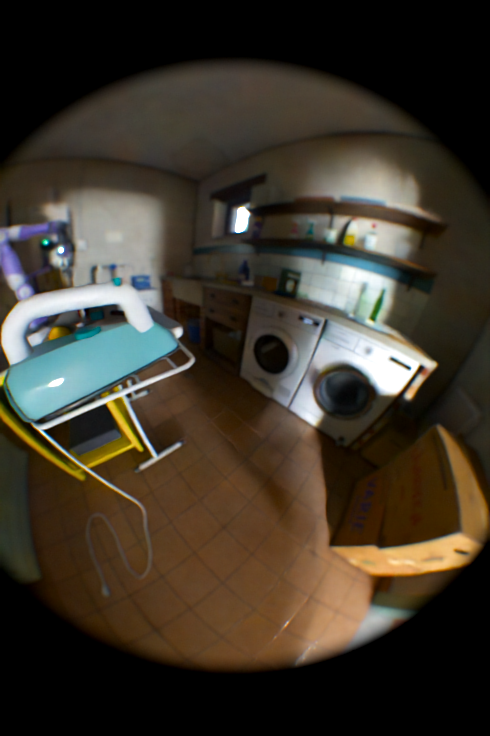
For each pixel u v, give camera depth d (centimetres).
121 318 38.1
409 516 20.7
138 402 116.0
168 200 152.1
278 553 42.9
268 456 91.6
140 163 90.4
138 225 149.4
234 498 67.8
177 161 101.2
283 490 72.3
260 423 114.7
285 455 92.6
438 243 37.7
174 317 225.7
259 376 141.3
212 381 151.3
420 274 55.0
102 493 54.1
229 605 21.3
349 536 37.7
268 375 126.7
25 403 8.8
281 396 129.9
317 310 79.5
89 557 24.4
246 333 139.8
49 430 70.6
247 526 55.2
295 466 85.6
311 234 97.2
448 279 42.4
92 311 33.7
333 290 115.4
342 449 95.2
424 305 63.6
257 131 54.5
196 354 191.3
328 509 60.1
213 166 117.6
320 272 117.1
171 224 179.2
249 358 142.8
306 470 82.9
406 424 73.9
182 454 86.7
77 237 104.2
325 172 66.2
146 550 37.8
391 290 79.8
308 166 70.9
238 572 35.4
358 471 78.4
